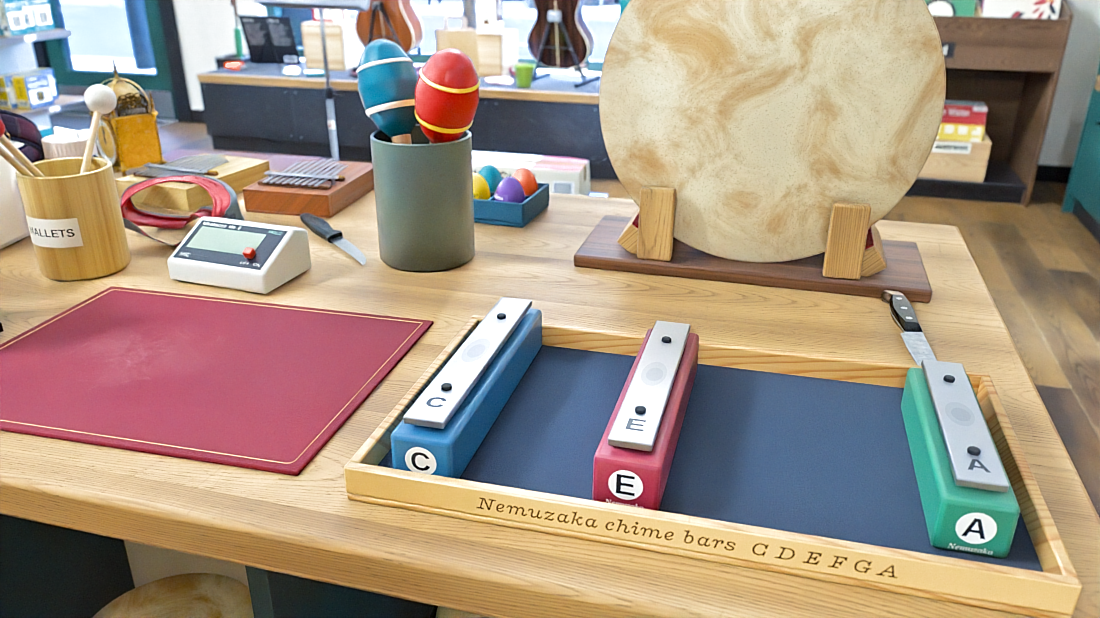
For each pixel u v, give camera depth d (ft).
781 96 3.014
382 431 2.085
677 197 3.256
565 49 15.394
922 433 1.999
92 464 2.110
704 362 2.563
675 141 3.175
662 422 2.004
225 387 2.443
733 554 1.772
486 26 16.055
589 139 14.860
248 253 3.088
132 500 1.978
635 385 2.096
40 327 2.802
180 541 1.966
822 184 3.094
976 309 3.022
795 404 2.349
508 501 1.865
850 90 2.946
